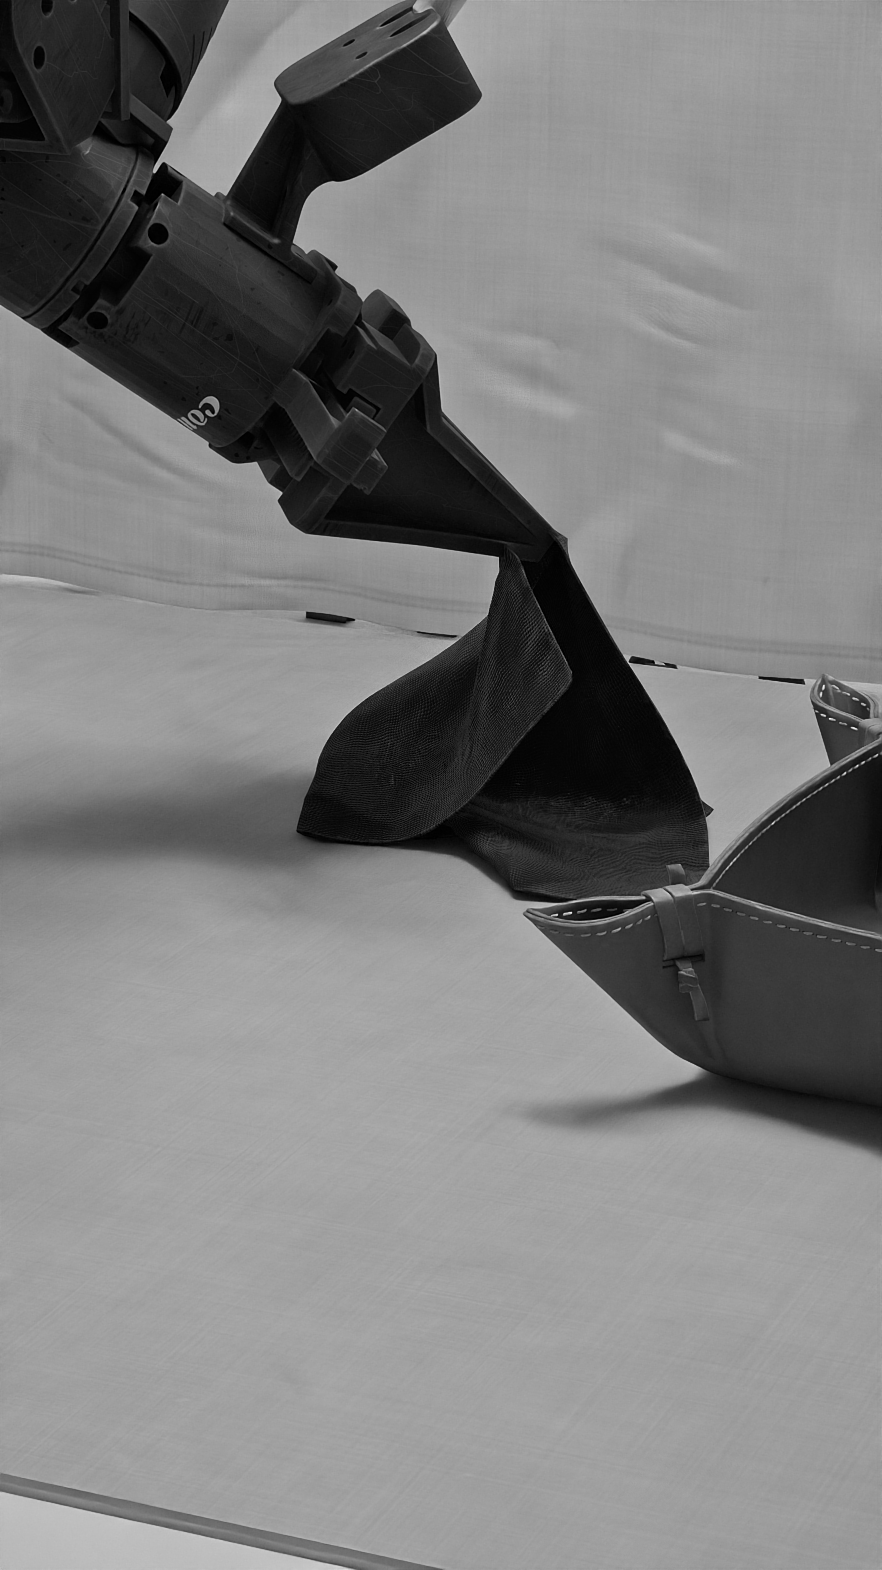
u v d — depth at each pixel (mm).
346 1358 760
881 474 1235
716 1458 722
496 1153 864
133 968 976
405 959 987
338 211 1285
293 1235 817
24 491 1362
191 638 1293
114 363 1025
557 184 1251
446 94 1010
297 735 1183
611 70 1233
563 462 1277
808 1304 789
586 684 1097
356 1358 760
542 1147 868
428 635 1572
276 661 1266
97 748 1165
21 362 1348
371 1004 955
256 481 1317
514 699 1059
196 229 1014
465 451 1053
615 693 1089
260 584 1328
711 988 894
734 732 1197
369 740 1120
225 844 1077
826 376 1229
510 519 1077
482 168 1256
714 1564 682
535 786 1112
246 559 1325
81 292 1019
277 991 962
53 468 1353
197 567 1327
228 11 1270
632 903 886
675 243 1235
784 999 883
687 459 1252
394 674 1254
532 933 1009
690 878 1052
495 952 994
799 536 1246
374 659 1272
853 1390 751
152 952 988
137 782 1132
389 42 1013
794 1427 735
